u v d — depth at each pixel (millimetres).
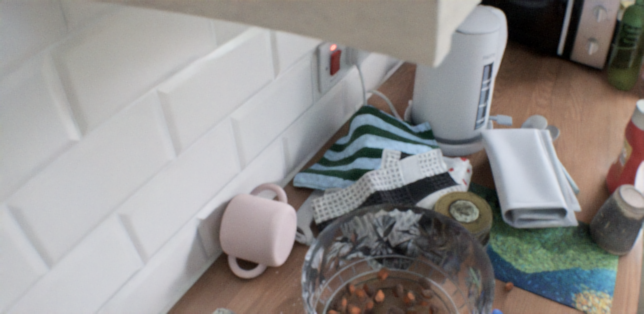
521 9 1063
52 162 365
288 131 726
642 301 1074
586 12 958
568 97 945
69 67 347
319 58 717
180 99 488
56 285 398
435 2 147
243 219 584
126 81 411
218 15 206
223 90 548
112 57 386
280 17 188
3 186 318
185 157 530
